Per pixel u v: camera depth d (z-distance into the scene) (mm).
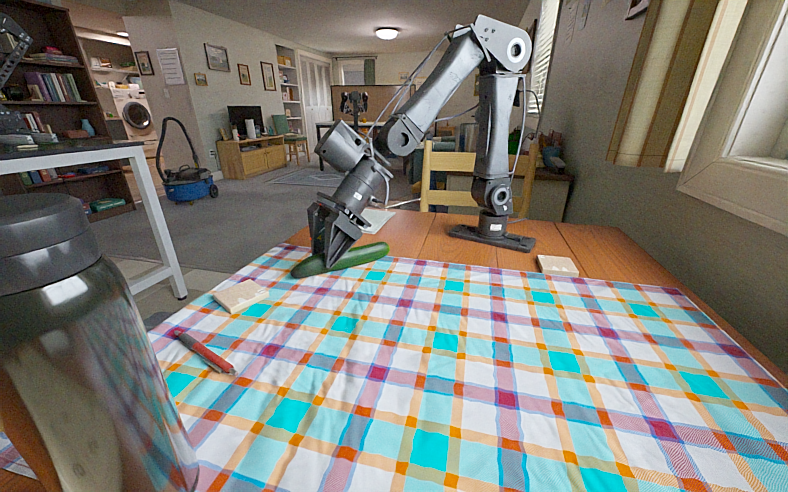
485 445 287
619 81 1088
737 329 530
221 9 4207
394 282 553
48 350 154
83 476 183
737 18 510
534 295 516
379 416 313
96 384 173
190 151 4538
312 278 565
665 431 300
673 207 730
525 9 4175
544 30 2714
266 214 3245
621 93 1063
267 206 3506
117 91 5927
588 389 344
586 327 441
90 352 168
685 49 568
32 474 263
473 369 370
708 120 624
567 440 291
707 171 618
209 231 2800
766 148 568
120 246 2495
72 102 2754
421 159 3788
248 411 318
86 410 172
